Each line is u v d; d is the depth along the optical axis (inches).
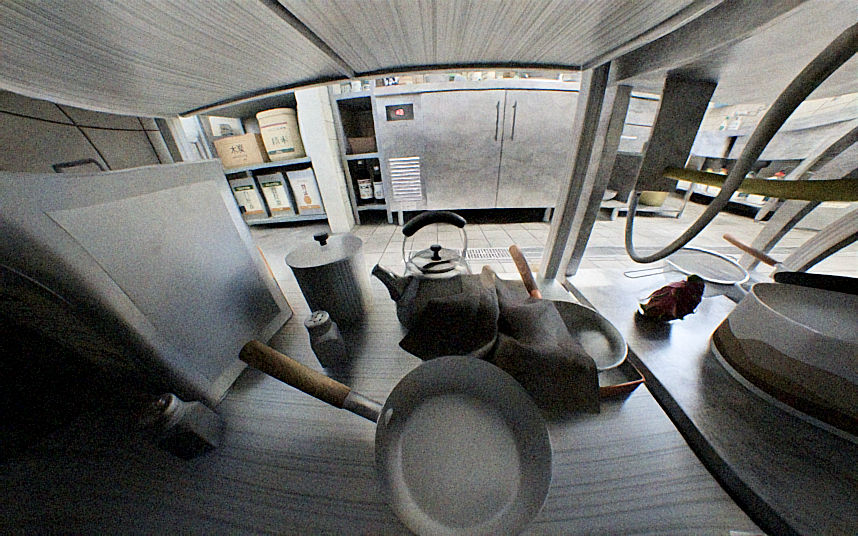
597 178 16.13
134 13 5.31
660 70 9.26
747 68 8.10
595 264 36.35
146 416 7.11
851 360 6.82
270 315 15.79
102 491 7.31
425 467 8.66
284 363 8.76
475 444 9.35
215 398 11.12
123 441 8.95
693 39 7.35
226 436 9.73
